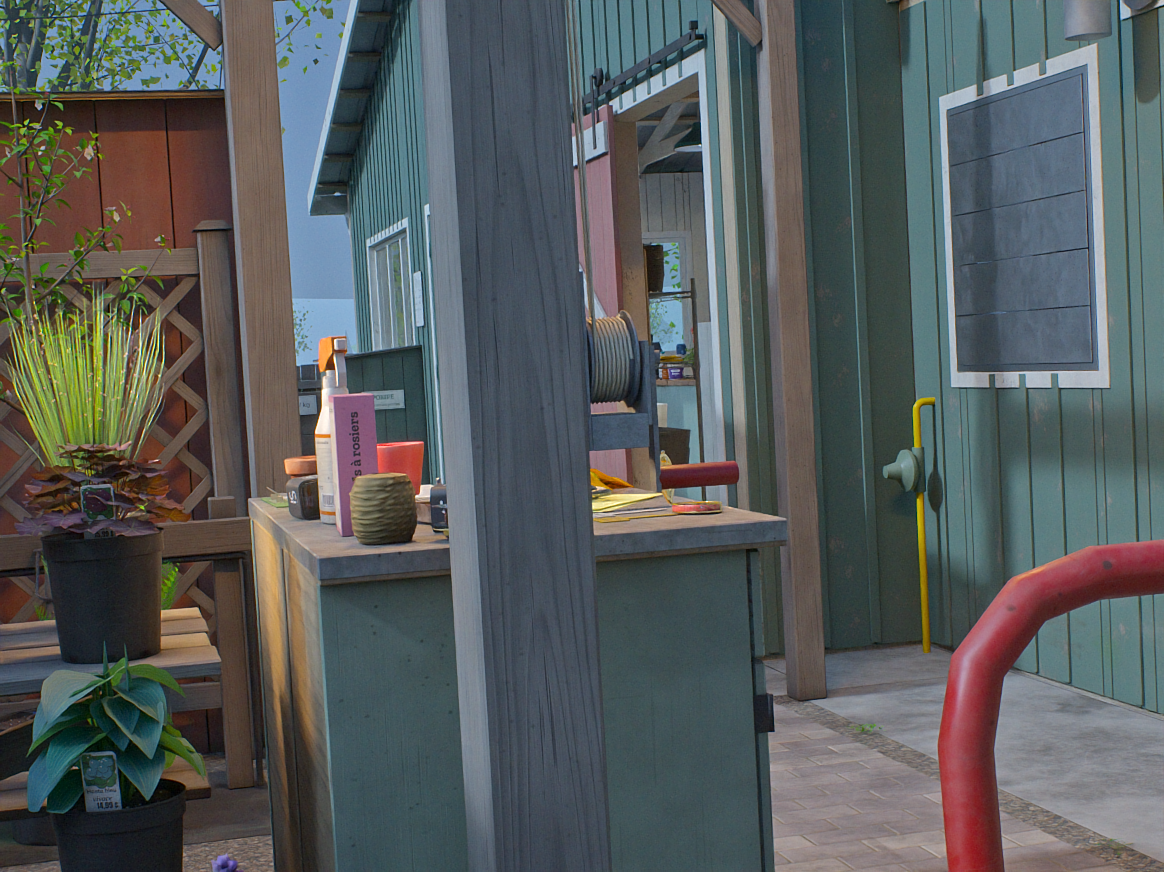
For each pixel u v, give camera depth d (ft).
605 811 6.455
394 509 7.293
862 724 16.643
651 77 22.978
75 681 6.965
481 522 6.286
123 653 7.753
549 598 6.364
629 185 25.407
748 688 7.562
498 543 6.305
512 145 6.254
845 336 20.740
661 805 7.483
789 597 18.247
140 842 6.884
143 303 16.932
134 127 16.838
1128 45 16.203
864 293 20.736
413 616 7.169
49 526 7.666
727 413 21.060
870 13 20.641
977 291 19.232
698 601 7.485
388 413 40.981
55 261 16.270
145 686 7.053
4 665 7.836
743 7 17.838
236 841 13.957
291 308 16.170
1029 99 17.886
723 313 20.953
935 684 18.723
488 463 6.283
